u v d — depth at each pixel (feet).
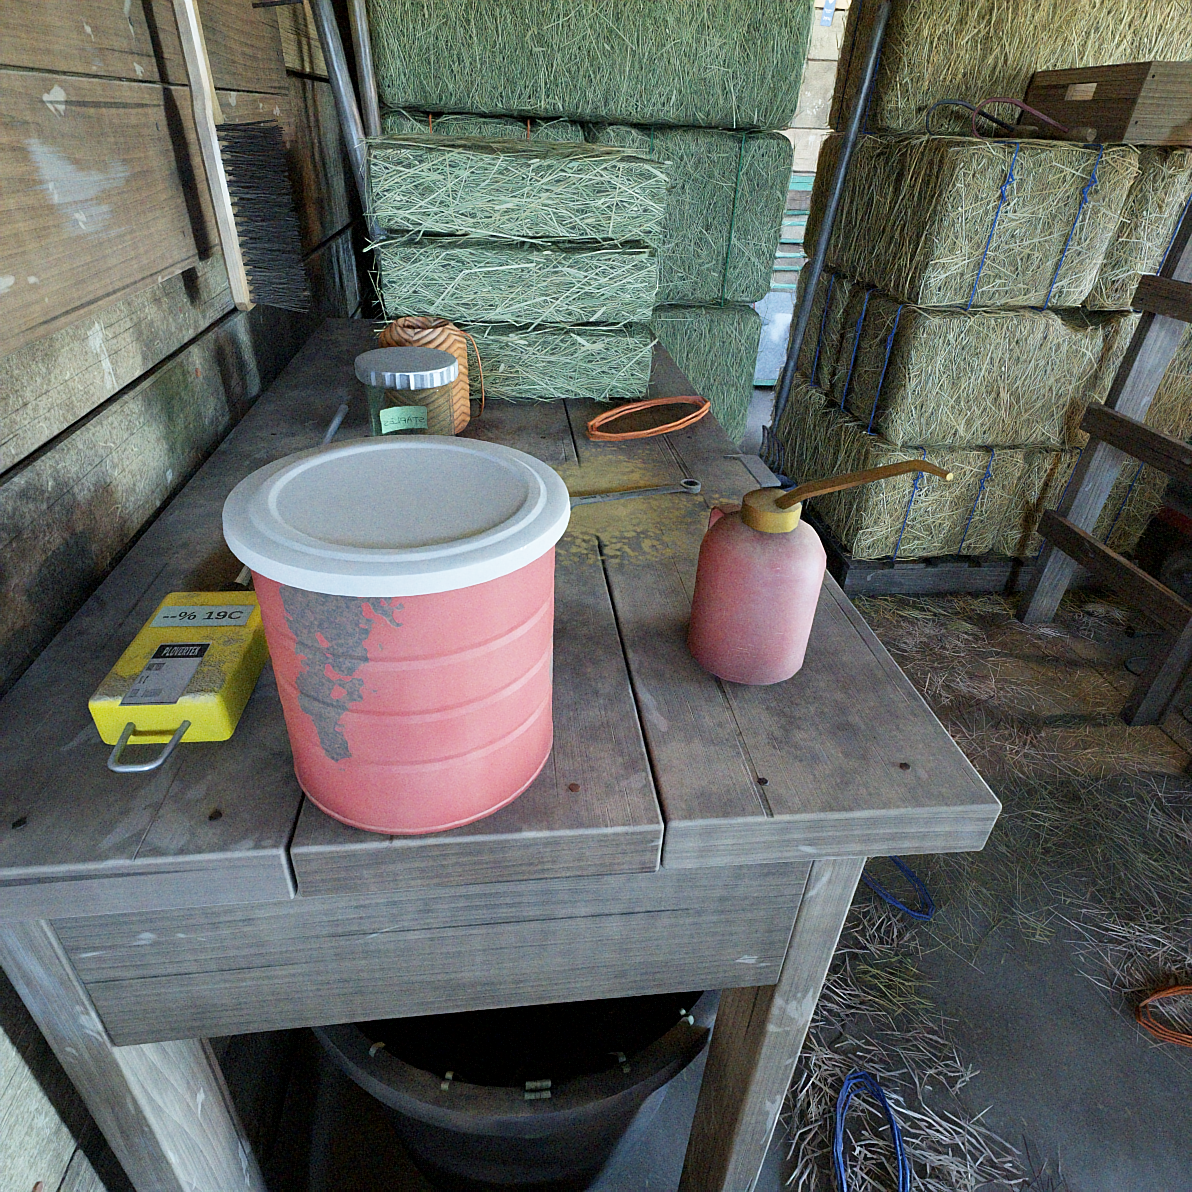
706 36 5.000
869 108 7.078
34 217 1.657
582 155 2.899
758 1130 2.274
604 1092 2.344
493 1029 3.849
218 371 2.863
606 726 1.571
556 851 1.355
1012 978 4.244
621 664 1.754
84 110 1.874
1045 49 6.604
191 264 2.469
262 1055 3.236
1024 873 4.844
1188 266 5.651
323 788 1.310
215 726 1.452
